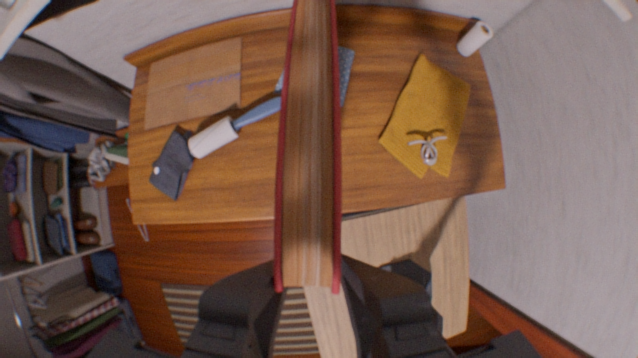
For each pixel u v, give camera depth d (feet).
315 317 1.618
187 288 4.266
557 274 1.015
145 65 1.493
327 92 0.319
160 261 4.289
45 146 1.345
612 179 0.592
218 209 1.485
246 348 0.174
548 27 0.837
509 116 1.558
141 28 1.099
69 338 1.900
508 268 1.634
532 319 1.173
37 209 2.560
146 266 4.282
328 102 0.316
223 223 4.299
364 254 1.623
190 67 1.482
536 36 0.985
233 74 1.482
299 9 0.342
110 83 1.617
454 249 1.625
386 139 1.455
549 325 0.961
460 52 1.494
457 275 1.623
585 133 0.782
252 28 1.444
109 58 1.250
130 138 1.487
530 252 1.360
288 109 0.316
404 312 0.194
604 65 0.502
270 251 4.297
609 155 0.605
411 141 1.405
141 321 4.266
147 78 1.492
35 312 1.619
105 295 3.300
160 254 4.287
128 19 0.953
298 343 4.264
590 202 0.775
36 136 1.105
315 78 0.324
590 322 0.582
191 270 4.287
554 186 1.119
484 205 2.087
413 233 1.625
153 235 4.290
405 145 1.485
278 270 0.280
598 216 0.700
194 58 1.483
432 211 1.627
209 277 4.287
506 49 1.364
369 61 1.496
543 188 1.239
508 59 1.382
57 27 0.628
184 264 4.287
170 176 1.393
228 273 4.290
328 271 0.289
